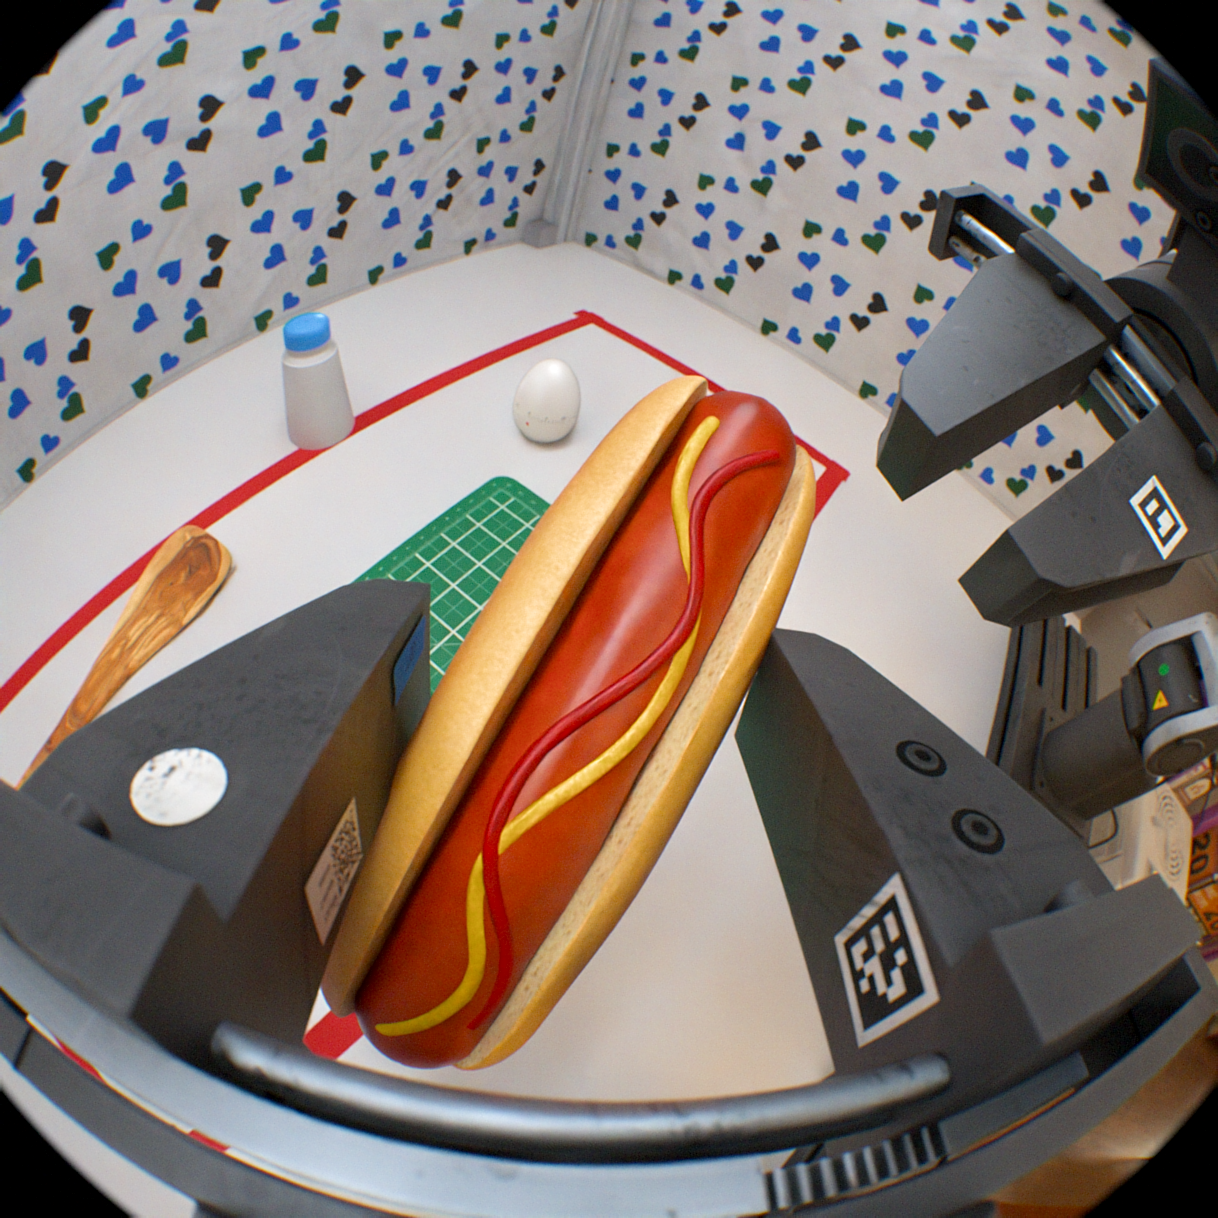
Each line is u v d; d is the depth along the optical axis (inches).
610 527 3.68
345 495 15.50
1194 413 2.55
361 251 20.77
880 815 2.16
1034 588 2.99
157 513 13.55
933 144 14.95
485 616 3.43
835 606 17.17
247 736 2.01
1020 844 1.97
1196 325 2.40
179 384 16.89
